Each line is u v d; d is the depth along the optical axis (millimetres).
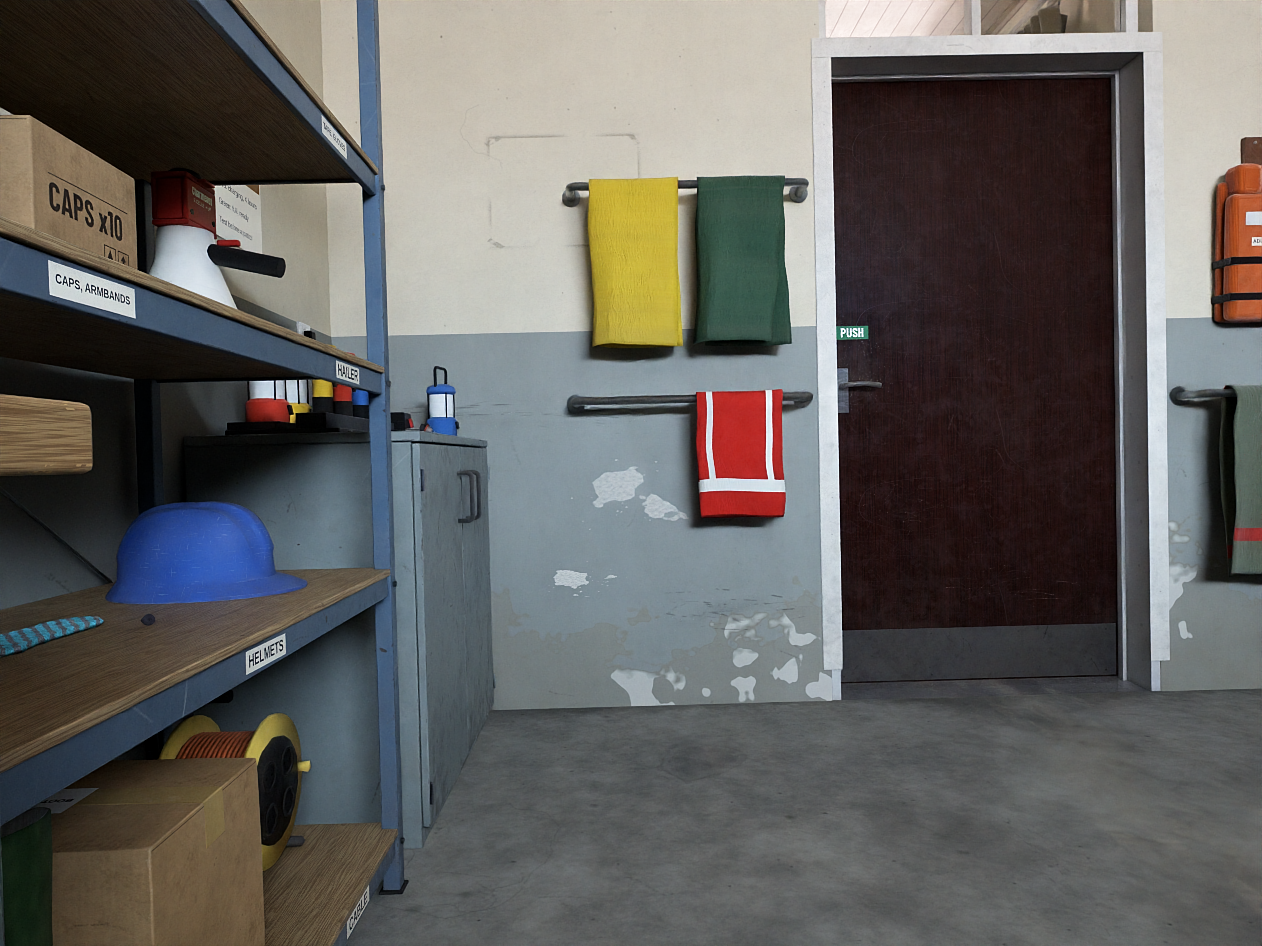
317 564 1665
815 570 2612
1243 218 2514
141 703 722
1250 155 2587
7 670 793
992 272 2762
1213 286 2615
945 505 2775
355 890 1289
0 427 292
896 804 1835
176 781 975
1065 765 2037
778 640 2615
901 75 2716
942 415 2769
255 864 1041
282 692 1669
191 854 884
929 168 2753
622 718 2491
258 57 997
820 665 2618
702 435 2456
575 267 2586
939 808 1809
